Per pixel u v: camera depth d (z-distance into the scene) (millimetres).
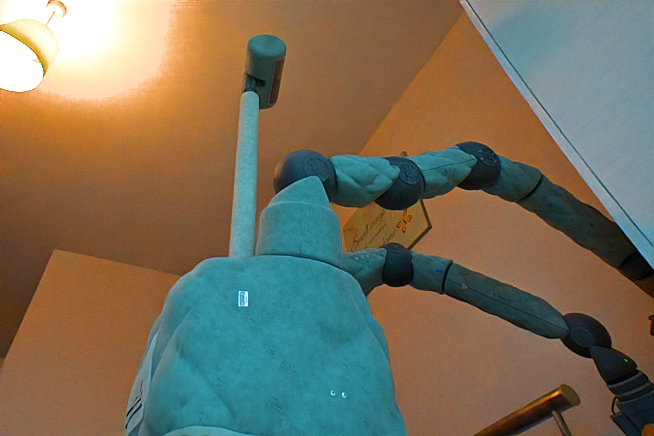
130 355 3225
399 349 2062
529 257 1590
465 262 1833
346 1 2302
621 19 871
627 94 817
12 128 2865
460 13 2330
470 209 1882
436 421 1788
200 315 671
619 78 837
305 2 2310
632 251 1030
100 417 2950
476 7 1251
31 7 2386
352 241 2633
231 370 625
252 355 645
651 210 736
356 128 2778
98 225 3393
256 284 719
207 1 2323
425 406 1852
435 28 2378
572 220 1023
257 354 648
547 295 1504
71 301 3341
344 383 659
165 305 742
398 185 919
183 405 604
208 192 3156
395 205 936
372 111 2699
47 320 3214
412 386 1939
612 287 1350
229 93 2654
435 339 1880
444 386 1787
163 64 2552
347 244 2677
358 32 2400
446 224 1984
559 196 1028
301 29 2398
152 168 3035
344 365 683
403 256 1189
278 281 729
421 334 1958
